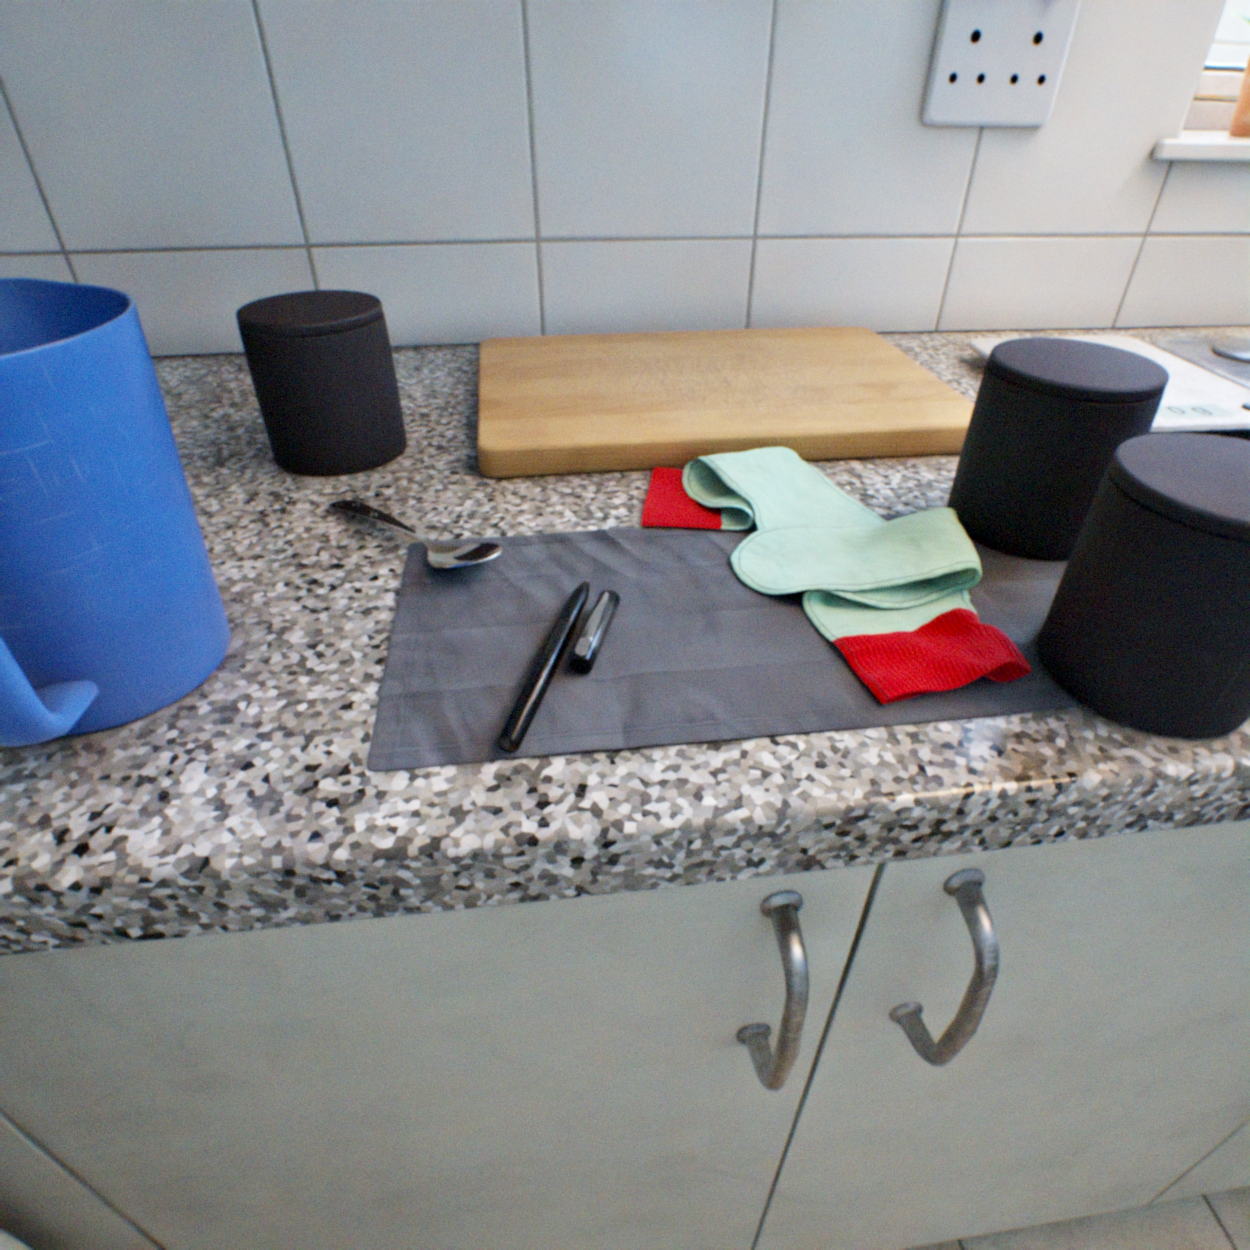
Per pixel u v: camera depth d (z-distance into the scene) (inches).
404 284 27.73
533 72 24.47
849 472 20.61
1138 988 19.25
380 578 16.28
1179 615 11.47
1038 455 15.76
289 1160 18.78
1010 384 15.67
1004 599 15.78
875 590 15.38
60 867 10.45
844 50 25.18
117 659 11.98
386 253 27.05
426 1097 17.66
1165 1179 30.59
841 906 15.05
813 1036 18.35
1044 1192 29.27
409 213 26.40
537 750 12.25
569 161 26.10
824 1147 23.02
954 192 28.24
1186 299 31.87
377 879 11.03
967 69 25.64
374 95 24.29
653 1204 24.09
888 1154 24.18
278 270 26.91
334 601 15.59
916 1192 27.02
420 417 23.45
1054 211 29.09
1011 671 13.76
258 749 12.28
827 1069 19.62
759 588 15.79
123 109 23.64
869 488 19.86
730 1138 21.58
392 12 23.12
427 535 17.73
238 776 11.82
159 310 27.15
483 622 14.95
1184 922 17.45
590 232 27.51
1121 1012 20.00
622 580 16.12
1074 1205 31.04
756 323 30.24
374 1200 20.99
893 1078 20.55
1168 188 29.10
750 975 16.20
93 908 10.62
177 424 22.97
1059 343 16.72
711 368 24.62
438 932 13.83
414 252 27.15
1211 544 10.79
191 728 12.64
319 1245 22.55
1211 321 32.60
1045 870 15.29
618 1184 22.62
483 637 14.56
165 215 25.47
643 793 11.64
